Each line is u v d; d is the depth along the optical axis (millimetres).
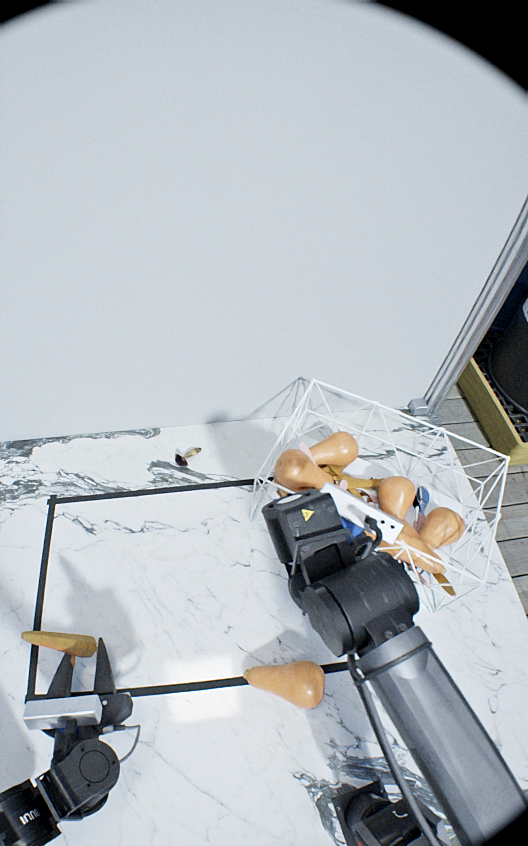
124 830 515
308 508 351
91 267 585
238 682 628
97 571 733
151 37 366
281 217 550
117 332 687
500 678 610
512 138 461
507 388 1694
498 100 420
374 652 275
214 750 575
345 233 576
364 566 313
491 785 216
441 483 816
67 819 377
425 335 754
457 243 596
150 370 766
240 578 721
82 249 561
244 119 444
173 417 887
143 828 517
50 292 611
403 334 748
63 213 515
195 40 372
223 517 787
